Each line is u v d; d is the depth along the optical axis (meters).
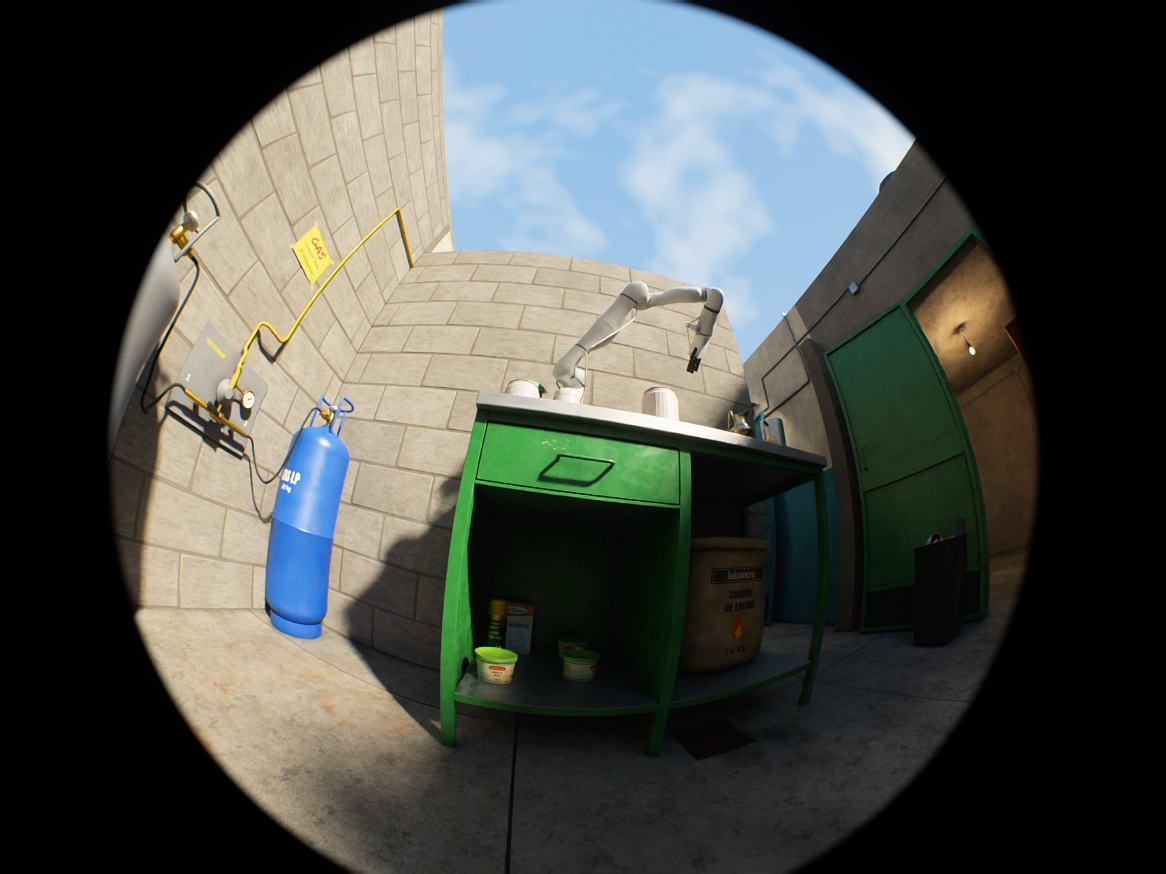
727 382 1.529
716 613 0.749
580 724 0.653
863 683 0.446
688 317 1.672
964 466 0.506
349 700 0.428
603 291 1.640
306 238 0.582
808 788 0.152
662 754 0.456
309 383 0.955
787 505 2.369
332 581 0.922
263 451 0.703
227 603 0.405
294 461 0.757
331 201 0.593
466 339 1.398
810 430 2.142
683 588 0.622
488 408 0.700
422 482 1.139
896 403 1.050
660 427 0.720
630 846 0.147
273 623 0.554
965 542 0.387
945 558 0.431
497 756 0.422
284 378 0.772
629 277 1.736
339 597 0.906
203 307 0.241
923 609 0.479
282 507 0.693
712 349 1.601
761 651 0.828
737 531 1.242
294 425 0.897
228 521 0.493
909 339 0.876
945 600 0.362
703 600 0.775
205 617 0.255
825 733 0.306
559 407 0.703
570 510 0.814
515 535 1.118
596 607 1.062
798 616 1.823
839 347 1.537
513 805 0.252
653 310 1.639
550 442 0.699
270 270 0.480
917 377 0.856
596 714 0.500
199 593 0.277
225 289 0.306
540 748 0.492
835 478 1.617
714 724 0.576
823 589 0.653
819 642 0.589
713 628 0.729
